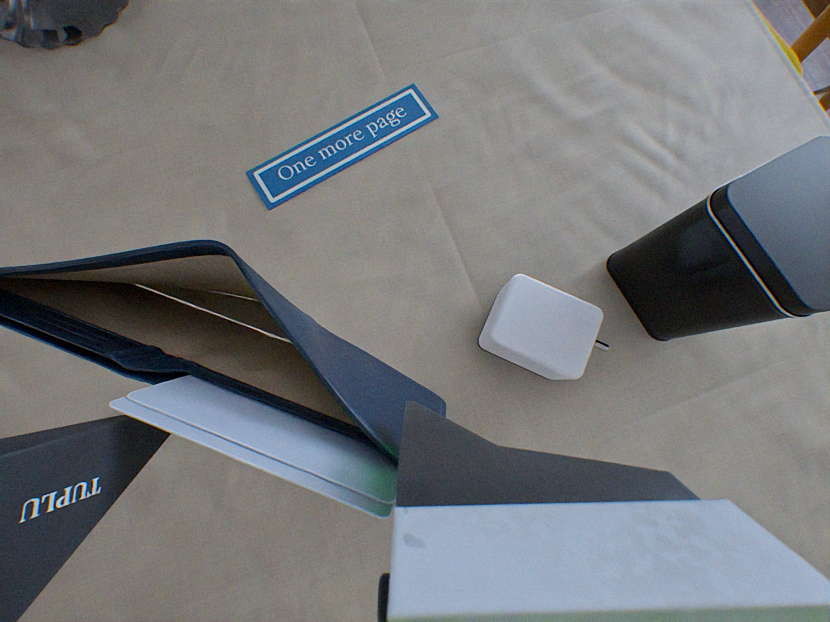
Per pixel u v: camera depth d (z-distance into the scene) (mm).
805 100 296
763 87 298
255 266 258
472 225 268
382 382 134
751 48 305
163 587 217
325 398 118
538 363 210
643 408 244
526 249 265
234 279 121
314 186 271
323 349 119
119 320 125
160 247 94
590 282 261
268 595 217
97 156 273
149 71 288
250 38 297
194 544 222
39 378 240
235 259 94
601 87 294
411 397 139
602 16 309
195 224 263
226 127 280
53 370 241
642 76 297
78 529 69
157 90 285
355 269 259
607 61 300
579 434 240
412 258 262
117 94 284
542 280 260
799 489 236
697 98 294
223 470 231
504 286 236
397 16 304
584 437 239
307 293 255
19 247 257
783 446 241
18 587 58
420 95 288
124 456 80
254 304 170
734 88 297
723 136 288
